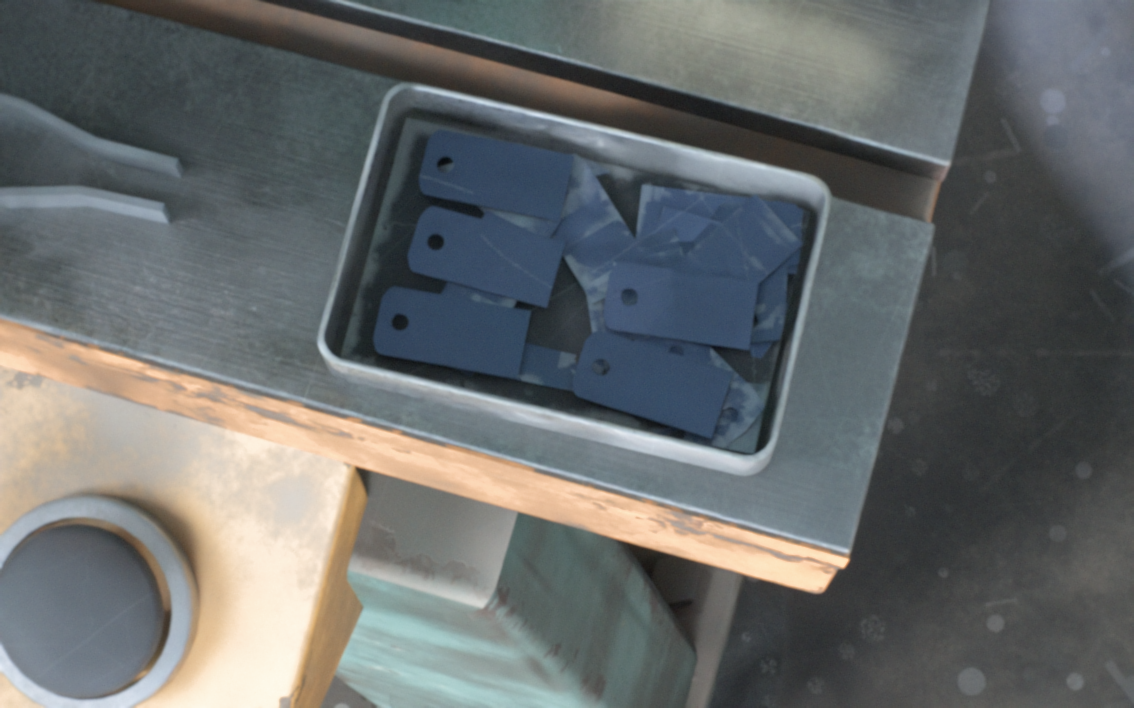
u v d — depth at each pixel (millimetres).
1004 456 1592
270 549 905
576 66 754
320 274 738
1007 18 1659
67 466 909
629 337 727
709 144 779
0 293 737
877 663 1563
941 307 1614
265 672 907
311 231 741
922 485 1588
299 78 752
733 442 719
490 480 766
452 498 957
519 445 727
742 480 724
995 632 1567
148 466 907
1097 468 1591
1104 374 1604
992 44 1655
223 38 755
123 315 735
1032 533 1581
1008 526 1582
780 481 724
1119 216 1628
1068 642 1566
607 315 724
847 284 738
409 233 736
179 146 747
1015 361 1606
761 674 1561
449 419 728
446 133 737
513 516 955
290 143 747
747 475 721
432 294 726
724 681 1560
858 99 750
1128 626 1568
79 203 740
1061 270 1620
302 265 739
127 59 753
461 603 952
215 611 907
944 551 1579
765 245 731
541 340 729
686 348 726
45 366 794
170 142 747
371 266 734
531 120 729
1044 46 1655
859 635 1567
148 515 903
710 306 725
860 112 750
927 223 742
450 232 730
